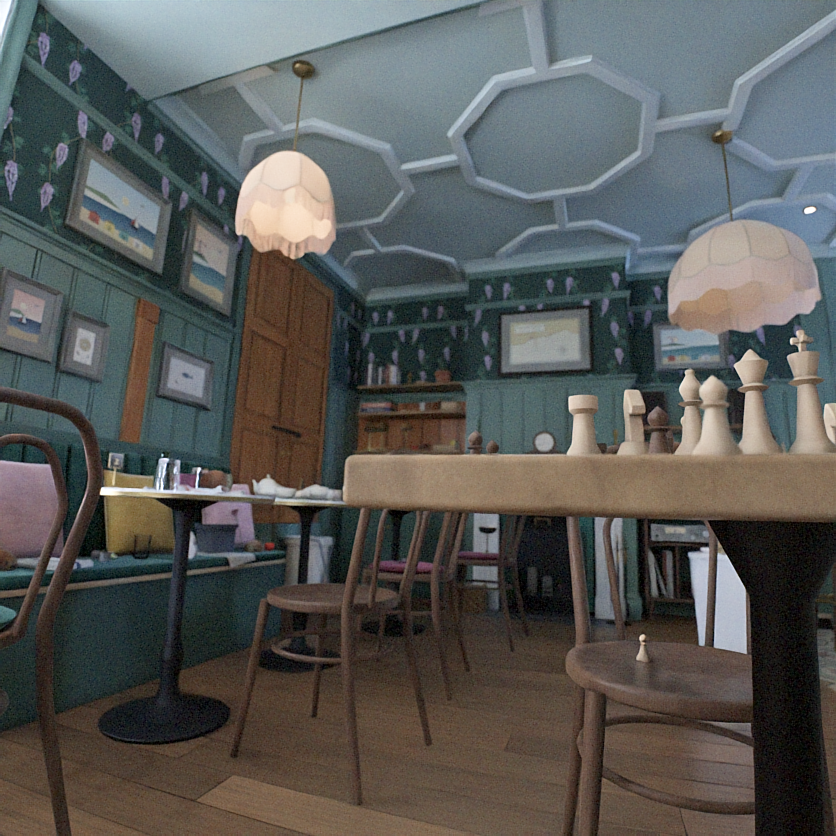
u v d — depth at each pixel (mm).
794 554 427
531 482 263
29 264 2084
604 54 2402
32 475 1865
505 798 1274
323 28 2232
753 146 2944
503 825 1156
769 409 3942
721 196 3436
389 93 2706
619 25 2245
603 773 808
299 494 2525
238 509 2939
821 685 2189
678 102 2662
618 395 4001
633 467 249
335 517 4579
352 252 4450
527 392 4239
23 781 1216
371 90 2690
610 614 3659
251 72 2558
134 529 2235
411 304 5129
